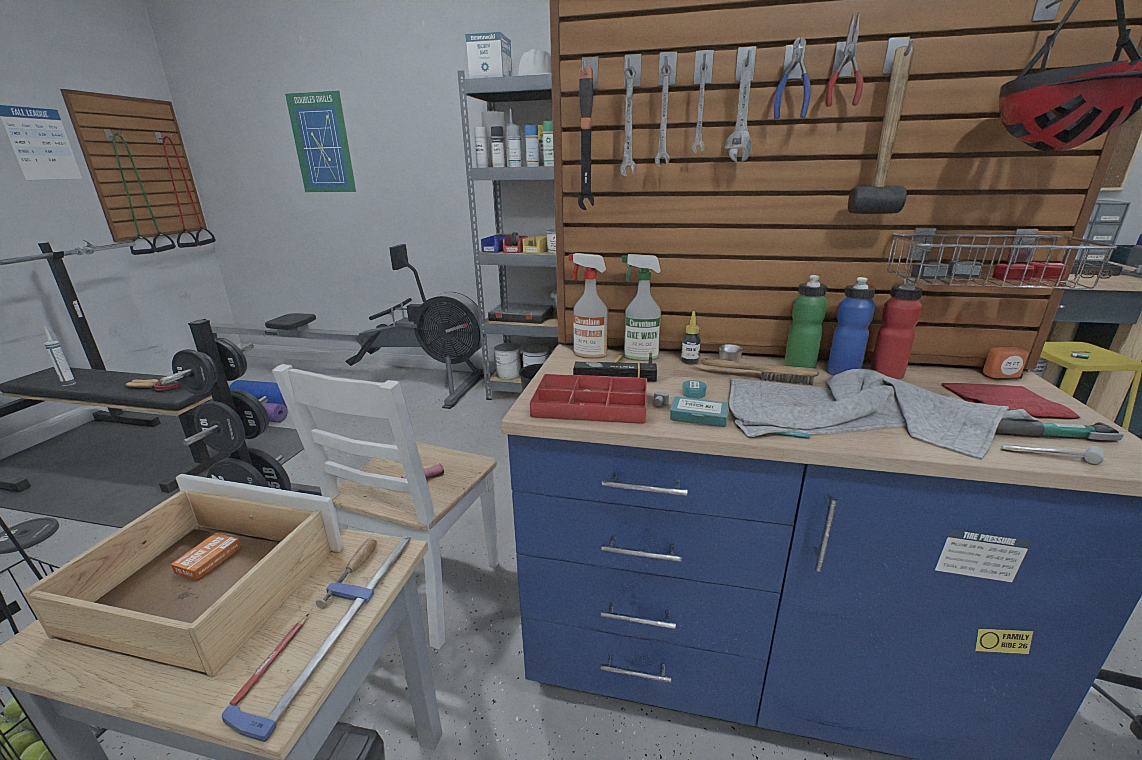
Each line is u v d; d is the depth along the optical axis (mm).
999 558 936
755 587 1084
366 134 3238
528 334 3031
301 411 1402
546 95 2891
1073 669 990
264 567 916
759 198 1213
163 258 3461
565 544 1156
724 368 1292
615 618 1149
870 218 1178
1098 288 2161
